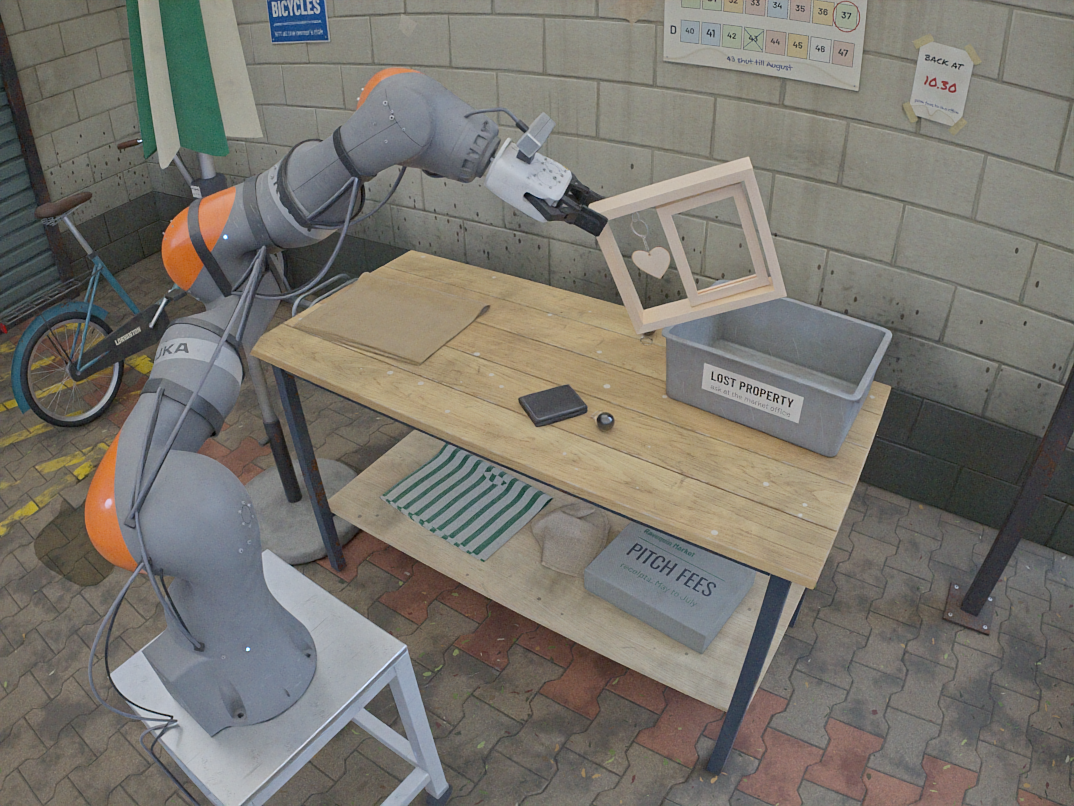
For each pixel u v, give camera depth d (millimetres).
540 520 1916
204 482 862
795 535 1127
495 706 1747
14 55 3015
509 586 1768
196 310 3571
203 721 978
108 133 3690
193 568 856
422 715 1280
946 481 2173
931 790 1442
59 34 3183
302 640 1117
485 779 1577
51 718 1633
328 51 2722
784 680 1763
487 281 1896
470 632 1941
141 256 4188
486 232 2766
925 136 1704
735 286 1029
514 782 1570
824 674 1765
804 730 1635
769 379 1268
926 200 1789
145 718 936
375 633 1174
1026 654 1720
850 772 1520
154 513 820
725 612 1594
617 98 2170
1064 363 1750
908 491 2279
